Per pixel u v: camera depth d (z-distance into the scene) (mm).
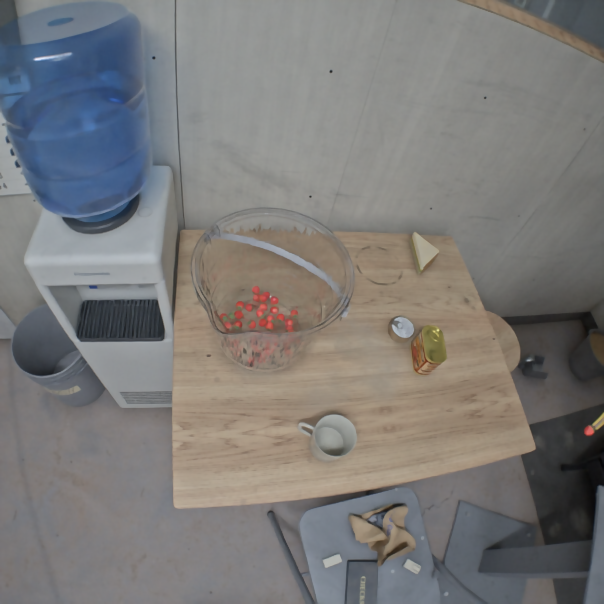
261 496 714
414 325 977
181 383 823
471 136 947
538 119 903
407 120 894
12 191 865
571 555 861
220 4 615
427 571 891
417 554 918
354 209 1145
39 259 691
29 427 1325
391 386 901
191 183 982
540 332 2057
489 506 1438
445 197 1140
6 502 1136
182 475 711
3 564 1000
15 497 1157
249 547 1241
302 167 989
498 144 975
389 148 965
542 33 688
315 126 887
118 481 1291
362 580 850
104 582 1067
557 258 1519
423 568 895
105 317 1005
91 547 1129
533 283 1678
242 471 737
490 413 895
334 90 809
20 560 1029
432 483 1476
